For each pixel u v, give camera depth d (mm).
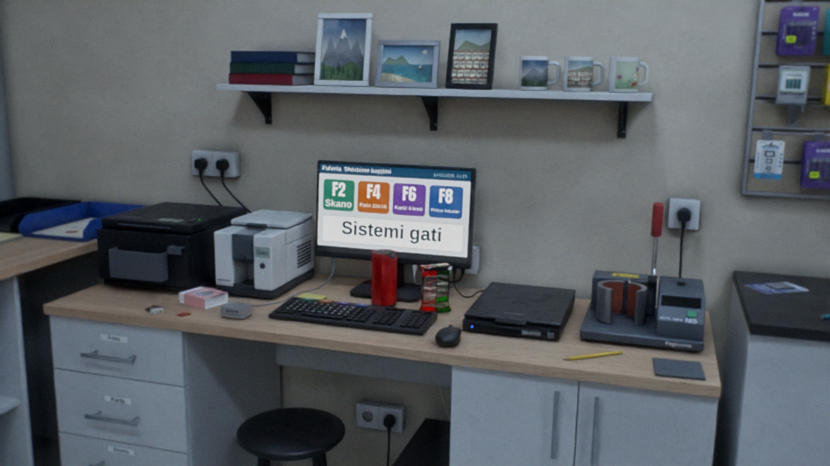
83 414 2357
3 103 2962
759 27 2172
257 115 2686
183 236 2362
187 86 2743
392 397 2732
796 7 2051
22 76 2935
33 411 3192
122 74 2809
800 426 1871
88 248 2539
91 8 2797
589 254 2444
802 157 2173
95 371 2314
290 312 2201
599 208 2410
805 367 1844
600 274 2217
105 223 2457
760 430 1900
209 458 2391
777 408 1879
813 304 1997
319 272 2726
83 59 2845
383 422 2682
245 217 2505
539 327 2066
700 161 2301
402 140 2552
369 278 2675
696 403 1822
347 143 2609
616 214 2398
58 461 3004
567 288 2484
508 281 2535
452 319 2225
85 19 2812
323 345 2055
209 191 2720
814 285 2176
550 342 2050
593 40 2326
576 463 1934
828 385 1836
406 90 2321
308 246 2584
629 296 2148
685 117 2291
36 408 3184
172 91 2764
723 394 2359
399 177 2413
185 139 2783
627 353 1979
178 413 2255
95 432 2356
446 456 2328
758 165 2149
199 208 2649
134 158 2859
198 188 2804
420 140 2535
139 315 2216
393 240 2439
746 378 1887
